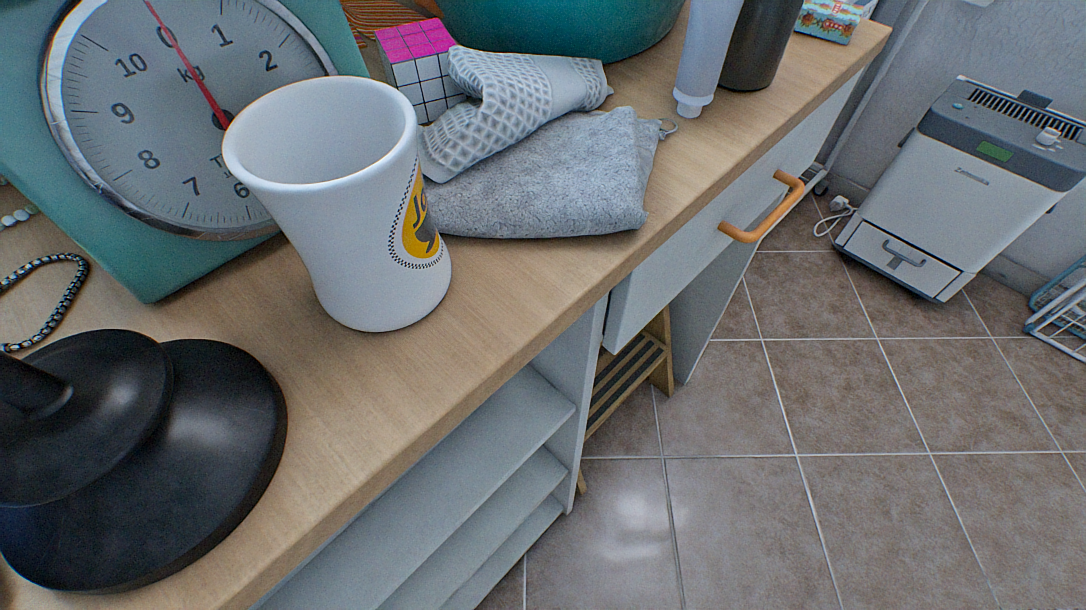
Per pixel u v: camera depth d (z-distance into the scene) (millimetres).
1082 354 1321
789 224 1588
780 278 1461
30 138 240
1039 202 1060
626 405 1227
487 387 302
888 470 1140
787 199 511
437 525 523
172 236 300
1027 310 1402
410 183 246
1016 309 1404
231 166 217
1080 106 1129
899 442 1178
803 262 1497
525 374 625
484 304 322
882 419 1211
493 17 435
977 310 1400
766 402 1234
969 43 1199
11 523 223
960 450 1168
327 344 304
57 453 194
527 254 347
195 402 245
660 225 365
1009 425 1205
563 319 328
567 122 389
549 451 838
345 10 522
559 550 1039
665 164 404
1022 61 1152
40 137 242
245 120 238
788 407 1227
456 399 284
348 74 330
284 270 337
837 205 1605
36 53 229
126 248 286
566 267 341
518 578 1008
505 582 1004
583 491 1100
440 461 562
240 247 330
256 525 245
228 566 234
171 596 227
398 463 274
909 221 1274
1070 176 1000
